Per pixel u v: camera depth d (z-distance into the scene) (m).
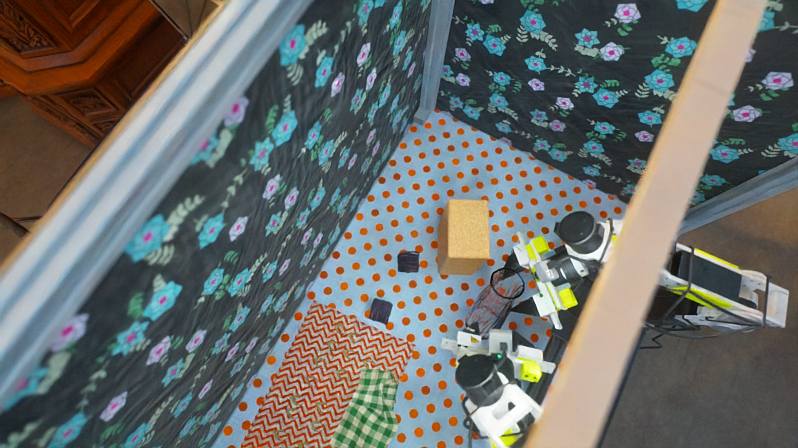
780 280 1.997
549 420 0.289
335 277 1.199
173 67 0.373
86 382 0.479
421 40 0.996
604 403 0.293
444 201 1.268
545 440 0.286
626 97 0.935
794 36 0.668
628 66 0.865
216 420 1.004
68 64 1.161
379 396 1.072
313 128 0.694
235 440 1.082
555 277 0.726
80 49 1.155
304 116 0.644
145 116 0.359
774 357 1.902
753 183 0.948
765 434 1.816
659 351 1.896
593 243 0.689
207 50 0.379
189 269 0.560
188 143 0.381
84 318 0.425
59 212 0.335
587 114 1.040
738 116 0.838
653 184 0.338
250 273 0.754
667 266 0.668
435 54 1.067
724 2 0.389
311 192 0.831
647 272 0.319
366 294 1.188
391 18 0.765
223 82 0.380
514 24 0.915
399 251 1.224
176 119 0.359
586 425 0.289
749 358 1.898
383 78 0.885
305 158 0.724
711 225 2.060
